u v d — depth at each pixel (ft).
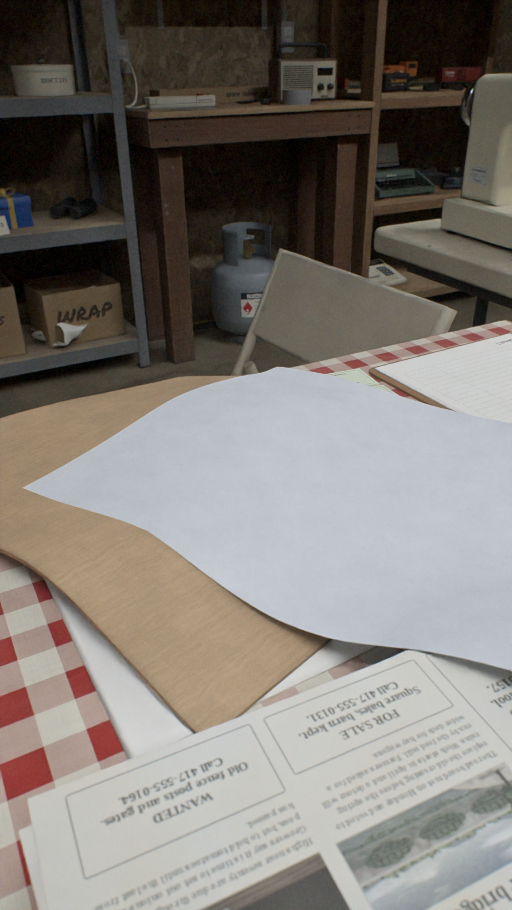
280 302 4.217
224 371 8.734
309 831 0.876
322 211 10.329
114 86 7.265
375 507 1.700
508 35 10.814
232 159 9.618
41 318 8.382
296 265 4.144
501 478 1.824
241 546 1.519
